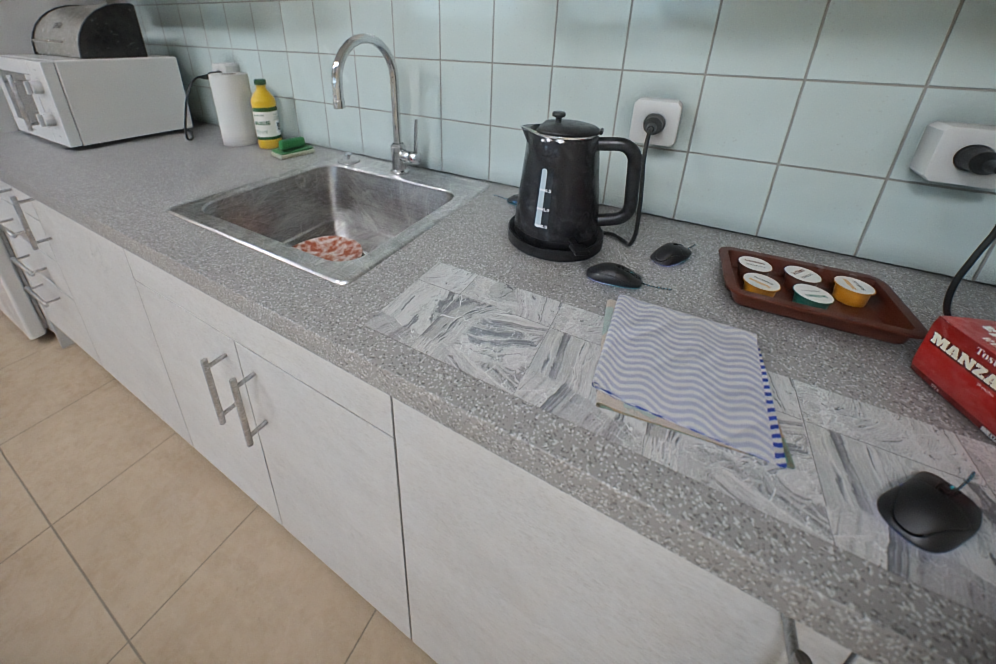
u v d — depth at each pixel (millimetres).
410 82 1058
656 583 401
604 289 601
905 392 434
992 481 346
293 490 833
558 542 457
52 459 1230
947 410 413
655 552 389
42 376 1521
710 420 387
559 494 431
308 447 724
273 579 970
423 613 704
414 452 550
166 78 1390
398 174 1065
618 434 381
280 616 909
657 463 356
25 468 1203
